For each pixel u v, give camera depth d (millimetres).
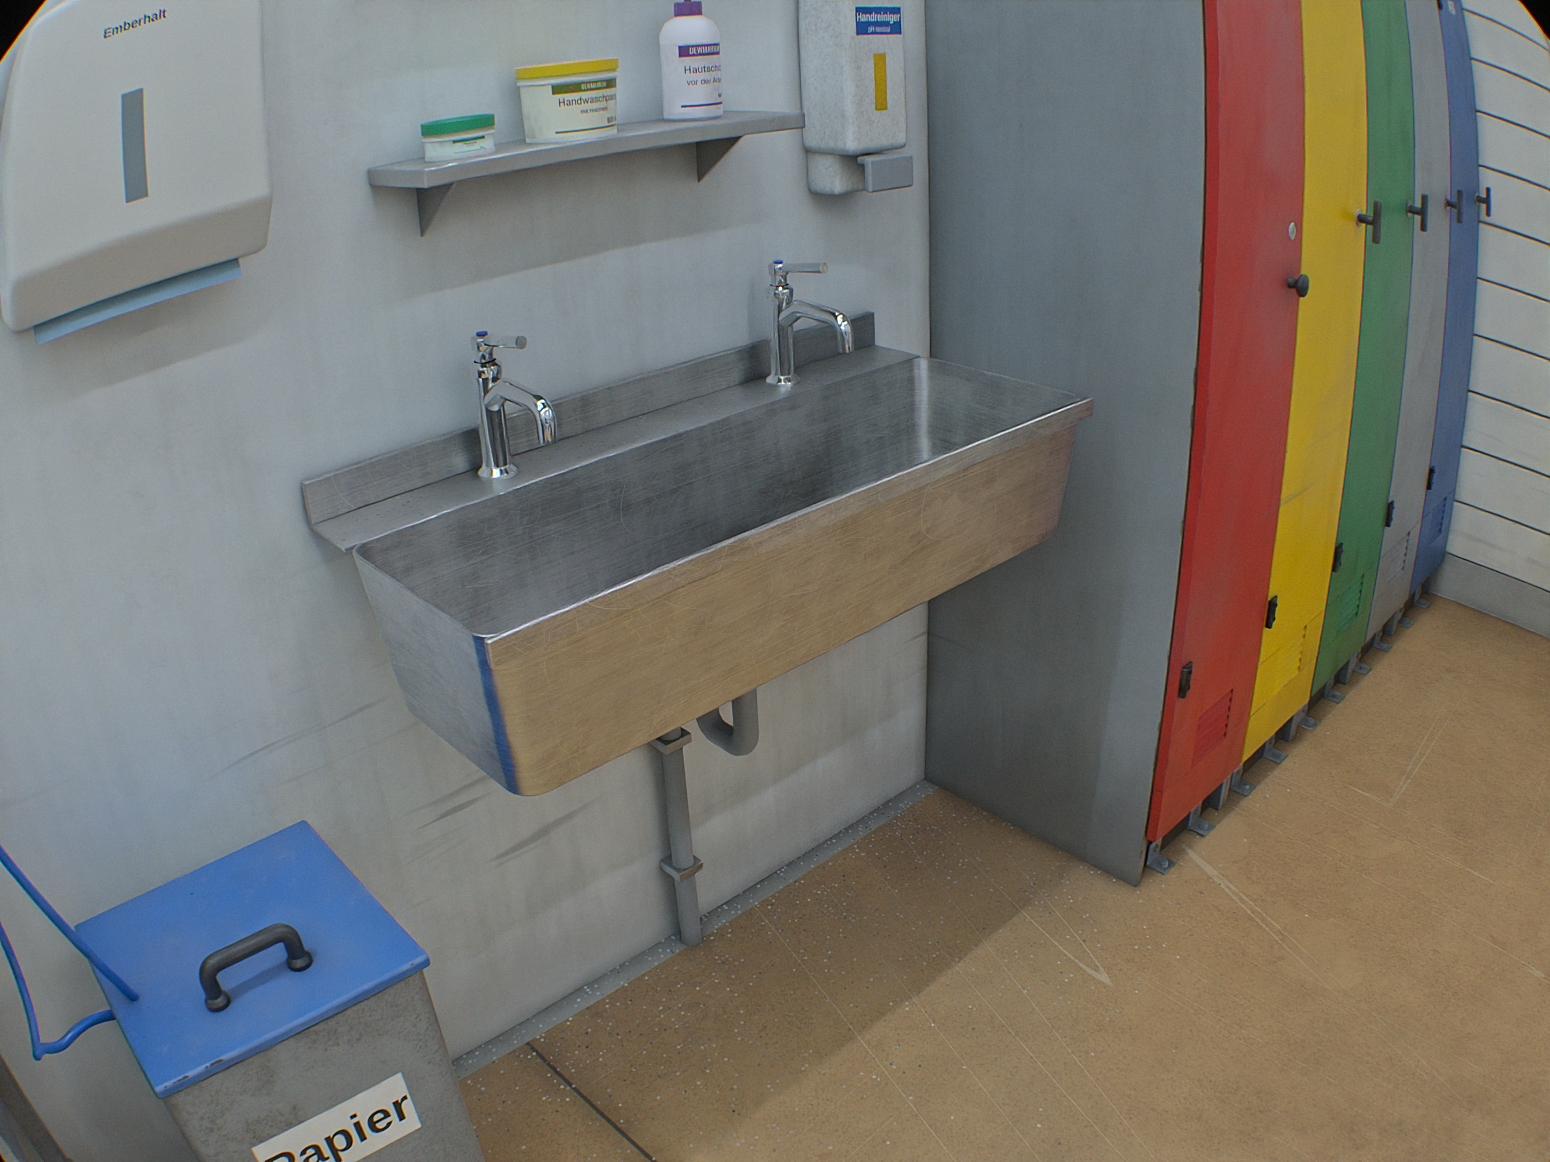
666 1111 1608
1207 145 1449
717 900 1995
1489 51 2166
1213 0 1349
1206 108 1428
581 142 1233
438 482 1388
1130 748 1899
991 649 2060
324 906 1198
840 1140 1551
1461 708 2389
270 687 1326
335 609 1359
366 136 1198
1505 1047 1512
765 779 1983
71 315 965
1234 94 1431
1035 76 1600
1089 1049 1668
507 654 1049
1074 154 1605
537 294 1418
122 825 1229
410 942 1151
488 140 1195
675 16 1338
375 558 1258
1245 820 2121
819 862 2097
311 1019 1055
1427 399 2354
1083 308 1691
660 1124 1586
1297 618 2089
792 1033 1738
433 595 1316
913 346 1910
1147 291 1601
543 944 1751
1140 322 1628
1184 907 1928
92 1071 1252
